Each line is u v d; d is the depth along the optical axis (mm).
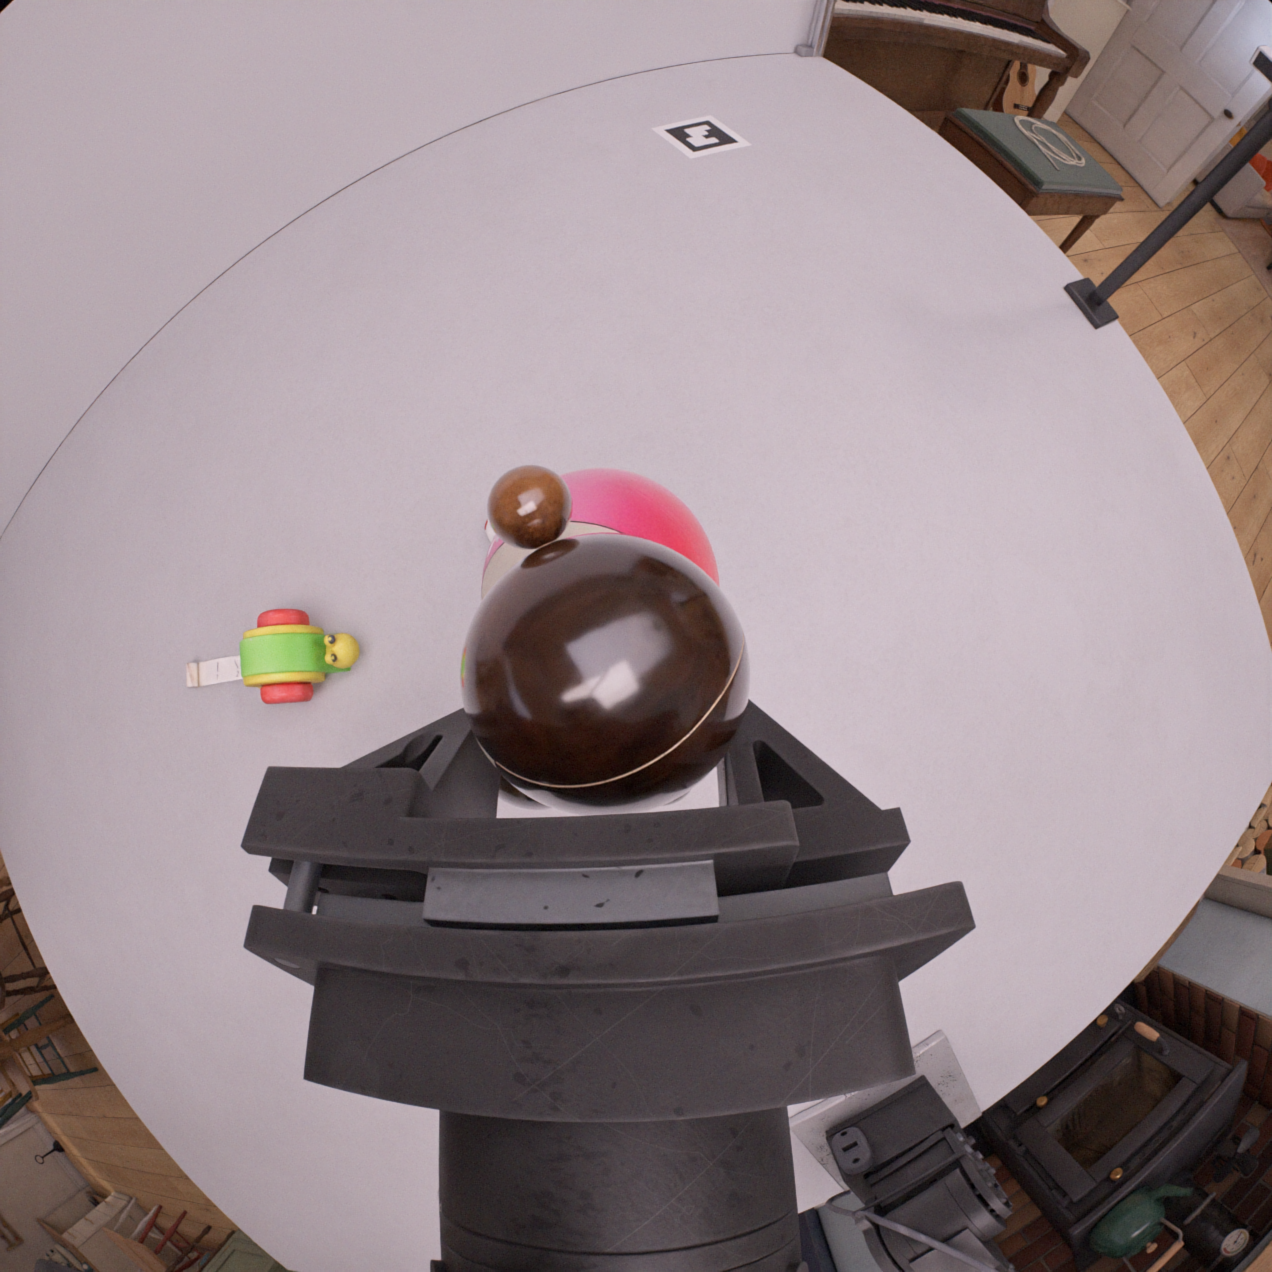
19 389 283
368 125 351
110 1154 960
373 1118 335
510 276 396
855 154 410
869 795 357
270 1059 340
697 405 382
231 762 365
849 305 389
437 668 369
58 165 123
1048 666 362
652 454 379
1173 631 361
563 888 70
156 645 375
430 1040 55
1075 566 368
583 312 391
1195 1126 335
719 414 381
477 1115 53
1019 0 455
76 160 137
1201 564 366
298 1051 342
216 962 349
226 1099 333
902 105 1107
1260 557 1154
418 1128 335
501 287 395
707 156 409
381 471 382
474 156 415
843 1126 315
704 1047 55
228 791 363
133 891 355
